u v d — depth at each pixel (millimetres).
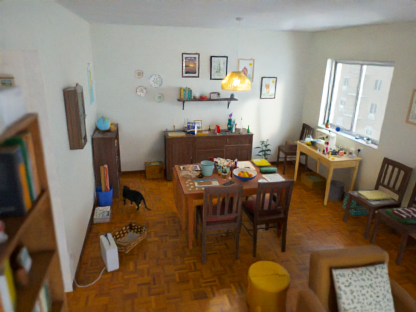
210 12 3138
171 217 4068
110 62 4839
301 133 5802
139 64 4950
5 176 991
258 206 3145
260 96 5590
